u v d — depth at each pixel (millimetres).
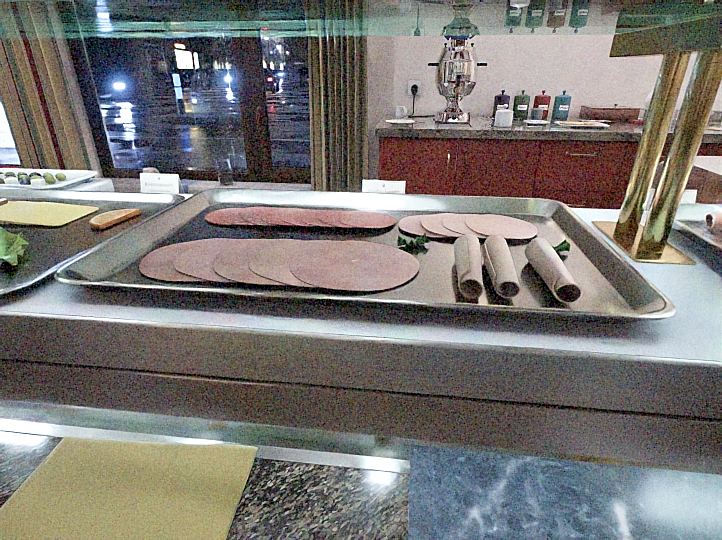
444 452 280
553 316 331
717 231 527
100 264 416
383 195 617
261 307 359
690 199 728
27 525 235
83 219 565
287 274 401
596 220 570
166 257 443
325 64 2462
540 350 306
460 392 328
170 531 233
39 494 252
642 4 364
